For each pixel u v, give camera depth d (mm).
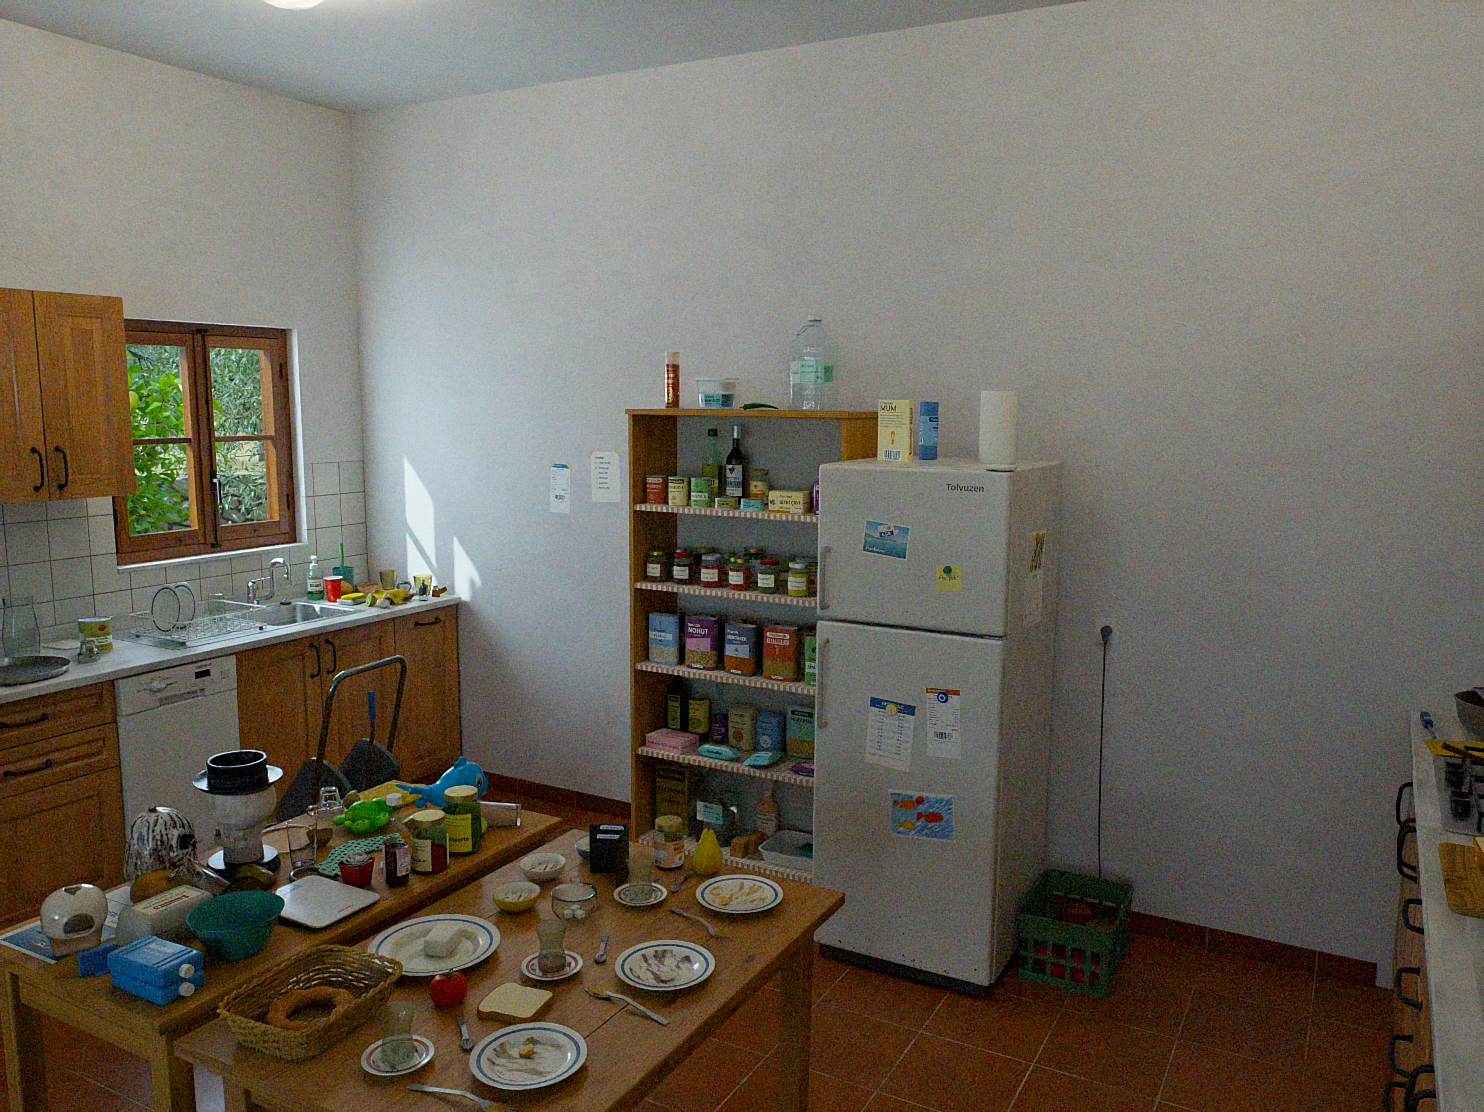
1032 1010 3431
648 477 4316
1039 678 3697
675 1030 1969
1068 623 3917
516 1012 1998
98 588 4361
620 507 4762
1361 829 3557
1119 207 3667
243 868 2455
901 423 3596
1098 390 3771
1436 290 3282
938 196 3947
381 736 4923
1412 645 3425
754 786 4591
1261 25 3410
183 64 4436
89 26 3980
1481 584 3320
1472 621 3343
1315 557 3522
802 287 4237
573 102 4619
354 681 4759
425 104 4990
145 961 2013
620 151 4542
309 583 5072
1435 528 3358
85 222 4208
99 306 3946
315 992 2023
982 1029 3326
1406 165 3278
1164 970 3678
